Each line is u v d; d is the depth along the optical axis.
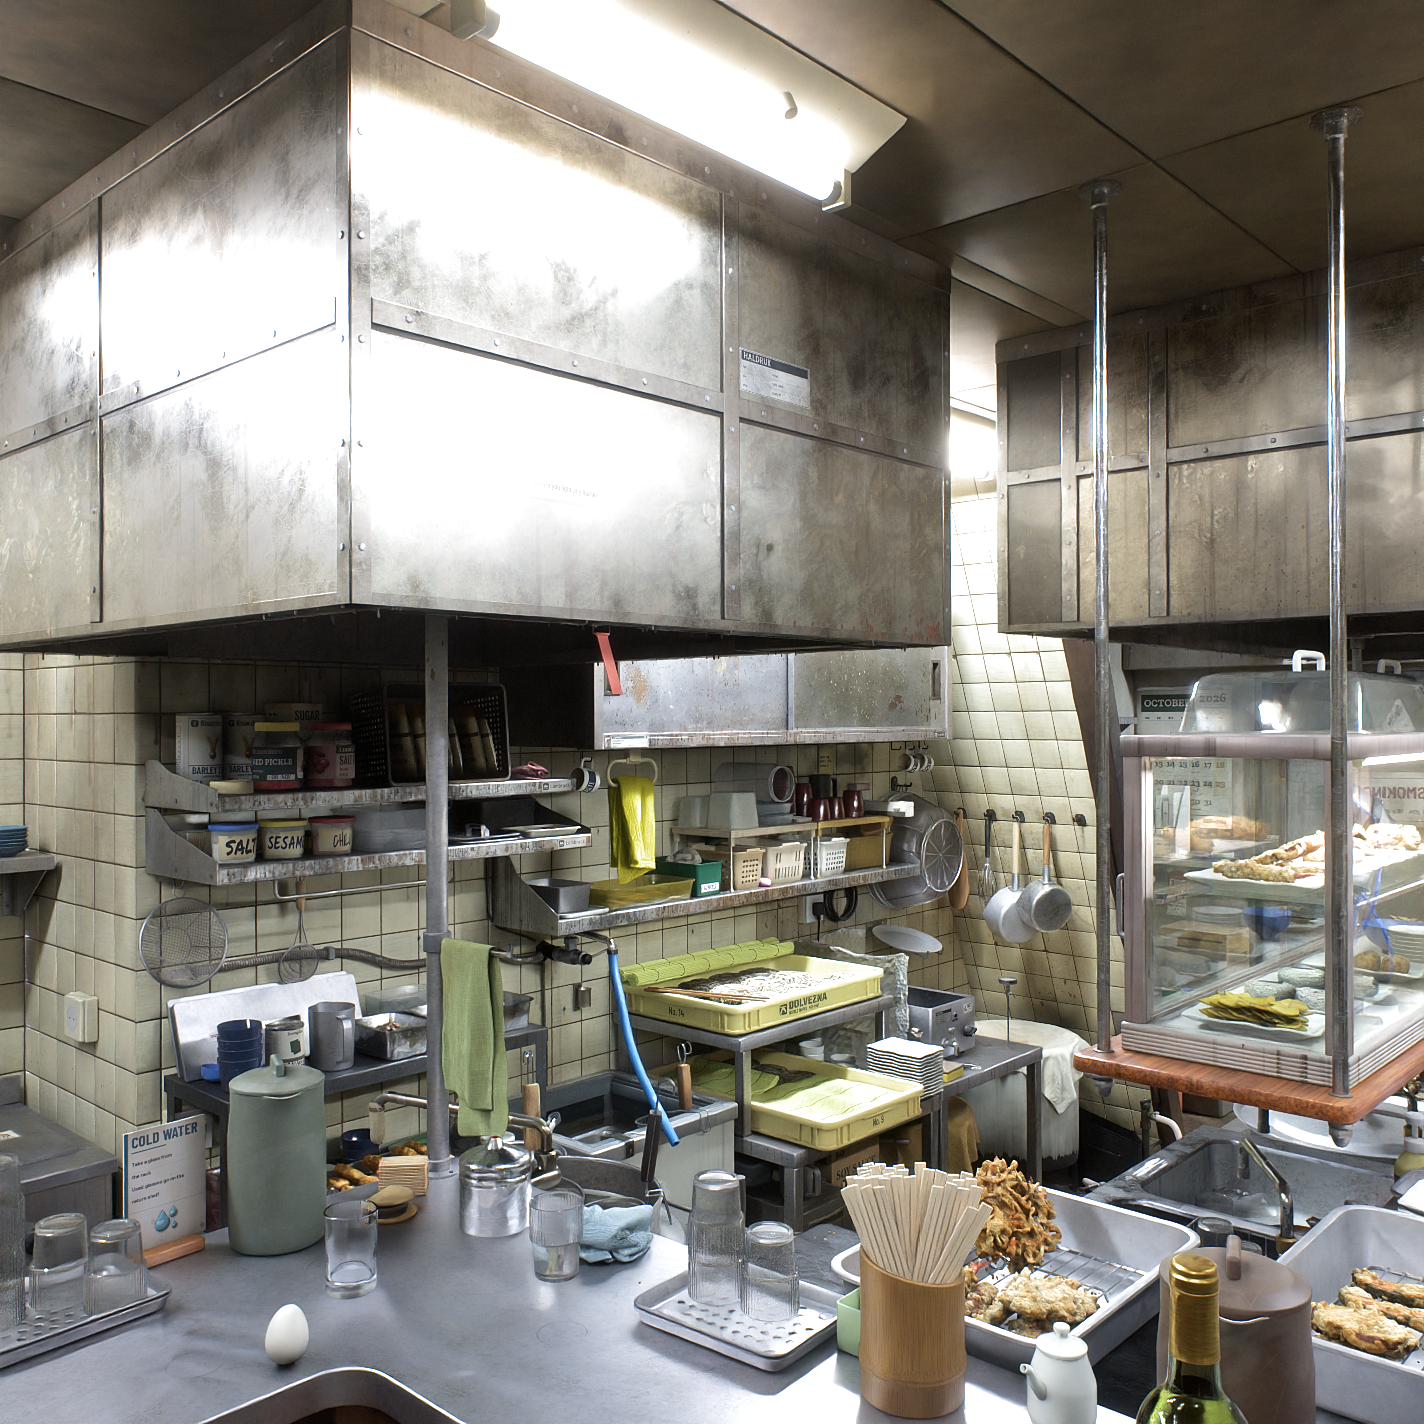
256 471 1.475
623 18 1.348
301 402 1.406
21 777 2.858
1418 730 1.960
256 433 1.475
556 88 1.542
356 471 1.341
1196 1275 0.831
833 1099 3.201
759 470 1.825
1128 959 1.861
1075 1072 4.135
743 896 3.399
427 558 1.409
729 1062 3.569
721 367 1.765
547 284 1.537
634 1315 1.425
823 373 1.936
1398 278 2.118
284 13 1.393
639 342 1.650
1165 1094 4.307
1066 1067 4.089
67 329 1.853
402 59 1.388
